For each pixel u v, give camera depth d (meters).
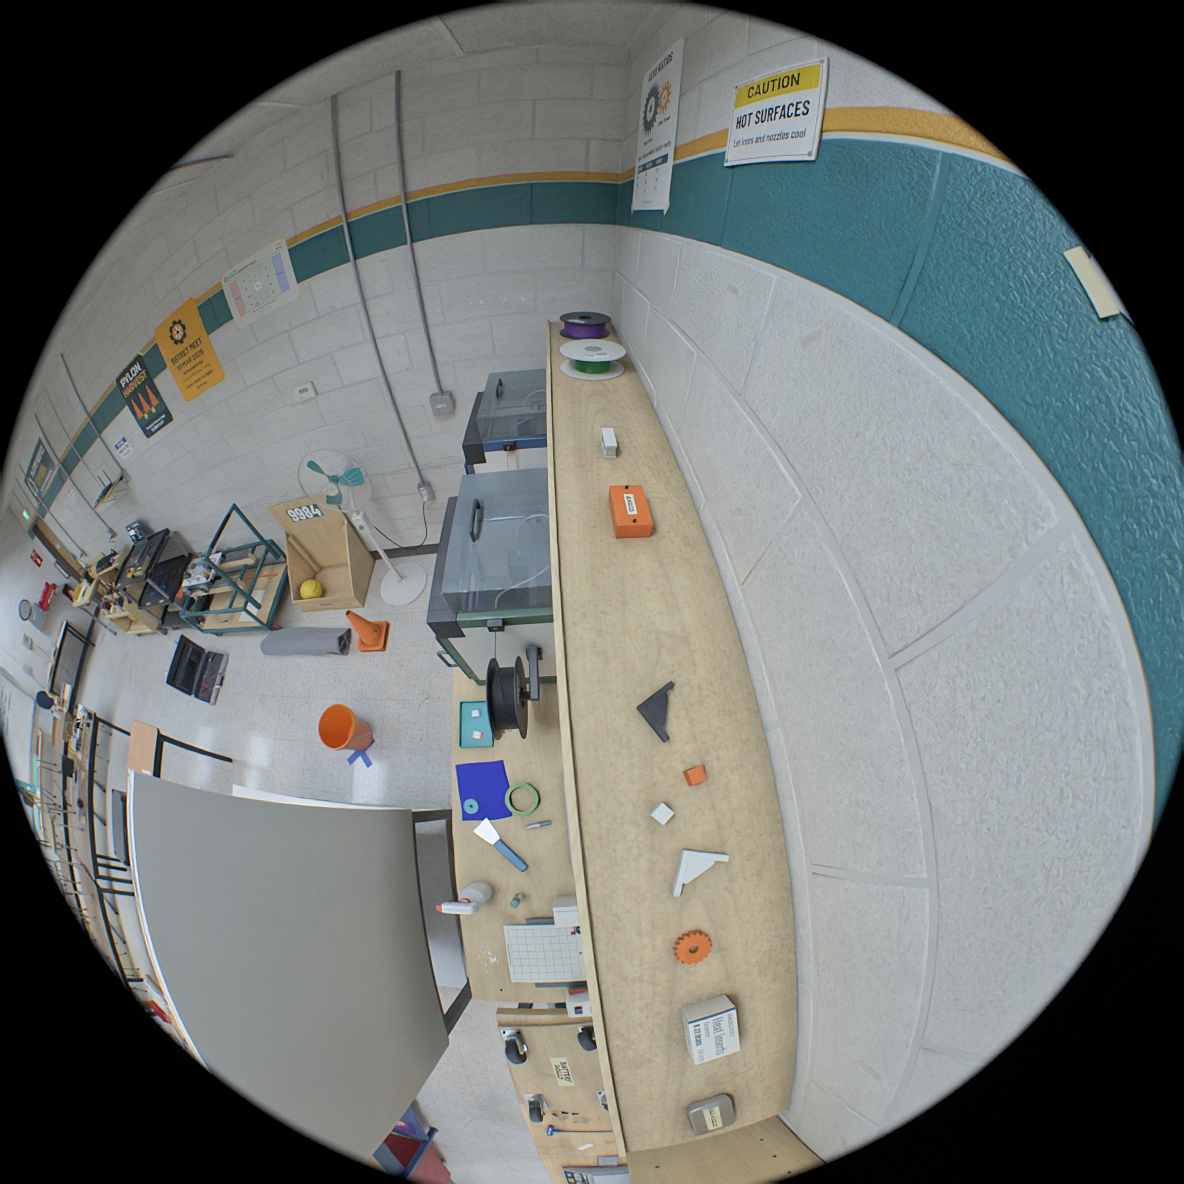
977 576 0.147
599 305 1.204
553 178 0.687
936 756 0.174
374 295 0.965
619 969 0.282
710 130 0.209
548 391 0.850
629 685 0.475
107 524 1.119
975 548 0.146
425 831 1.387
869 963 0.161
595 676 0.480
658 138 0.352
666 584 0.561
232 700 1.772
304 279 0.766
